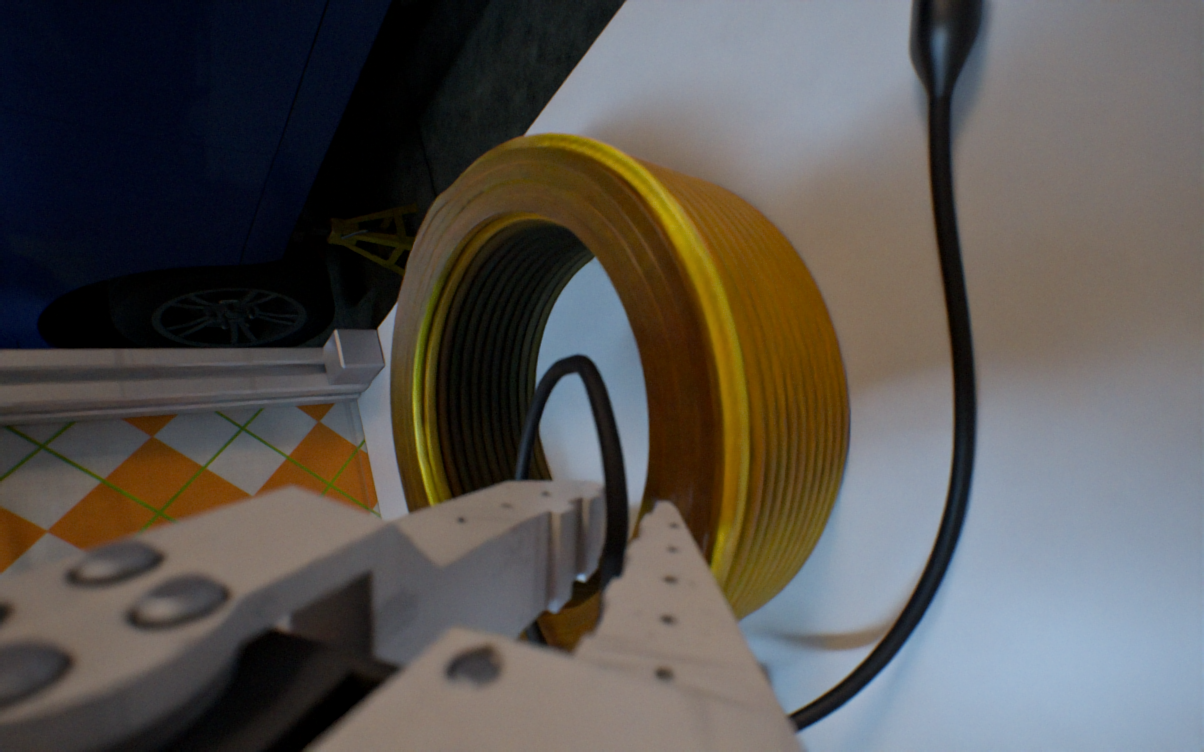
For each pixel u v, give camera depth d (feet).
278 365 1.154
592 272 0.709
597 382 0.361
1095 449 0.368
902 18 0.438
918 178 0.436
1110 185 0.357
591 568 0.350
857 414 0.479
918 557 0.450
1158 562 0.349
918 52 0.398
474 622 0.254
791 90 0.507
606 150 0.443
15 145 3.457
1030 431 0.393
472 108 5.100
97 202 4.032
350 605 0.197
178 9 3.013
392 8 5.518
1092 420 0.369
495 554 0.264
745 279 0.415
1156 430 0.347
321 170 8.068
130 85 3.309
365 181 6.944
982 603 0.419
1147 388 0.349
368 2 3.408
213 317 6.068
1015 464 0.400
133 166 3.846
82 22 2.924
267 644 0.166
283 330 6.826
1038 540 0.393
